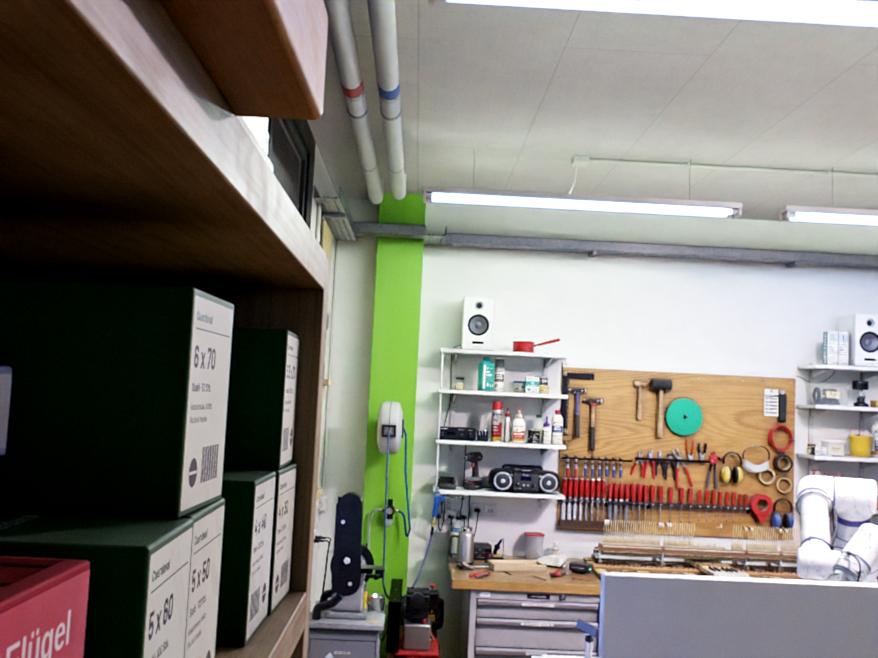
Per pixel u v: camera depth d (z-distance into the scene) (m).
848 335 5.272
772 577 4.885
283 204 0.412
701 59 3.009
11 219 0.388
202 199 0.326
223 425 0.375
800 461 5.378
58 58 0.189
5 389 0.212
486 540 5.295
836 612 2.494
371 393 5.147
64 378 0.321
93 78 0.201
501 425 5.132
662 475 5.331
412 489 5.307
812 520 3.173
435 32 2.892
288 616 0.520
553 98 3.467
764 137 3.831
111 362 0.321
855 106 3.393
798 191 4.735
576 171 4.277
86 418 0.320
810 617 2.490
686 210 4.163
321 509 5.201
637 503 5.268
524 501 5.318
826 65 3.008
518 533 5.303
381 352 5.167
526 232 5.446
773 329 5.437
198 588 0.343
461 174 4.721
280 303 0.600
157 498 0.317
